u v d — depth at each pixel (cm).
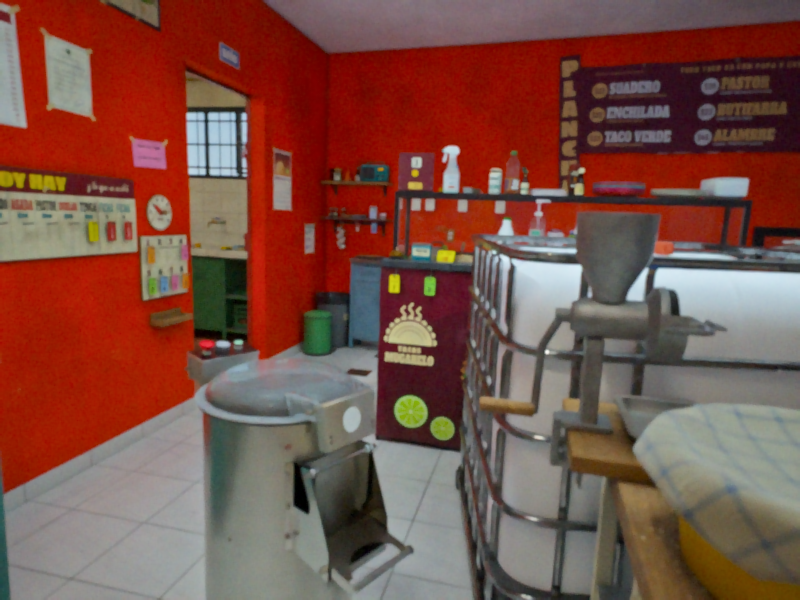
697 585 60.0
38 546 198.6
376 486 130.0
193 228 555.7
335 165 507.4
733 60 396.3
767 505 48.4
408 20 404.2
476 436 178.0
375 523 130.1
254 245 409.3
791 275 129.3
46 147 223.1
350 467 130.3
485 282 188.8
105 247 254.9
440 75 464.4
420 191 297.7
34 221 218.6
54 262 230.8
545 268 134.8
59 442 240.8
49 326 230.9
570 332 124.6
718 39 397.6
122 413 276.6
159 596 175.2
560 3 363.1
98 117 247.5
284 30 411.3
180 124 302.6
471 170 467.6
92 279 251.0
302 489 117.5
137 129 271.3
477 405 196.3
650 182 424.8
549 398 128.3
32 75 215.1
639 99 418.5
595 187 278.9
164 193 294.0
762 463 62.8
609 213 85.7
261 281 412.5
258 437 116.8
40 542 200.9
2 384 212.8
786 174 396.2
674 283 125.8
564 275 128.4
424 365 285.4
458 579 188.4
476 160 465.1
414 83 472.5
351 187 505.5
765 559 48.9
